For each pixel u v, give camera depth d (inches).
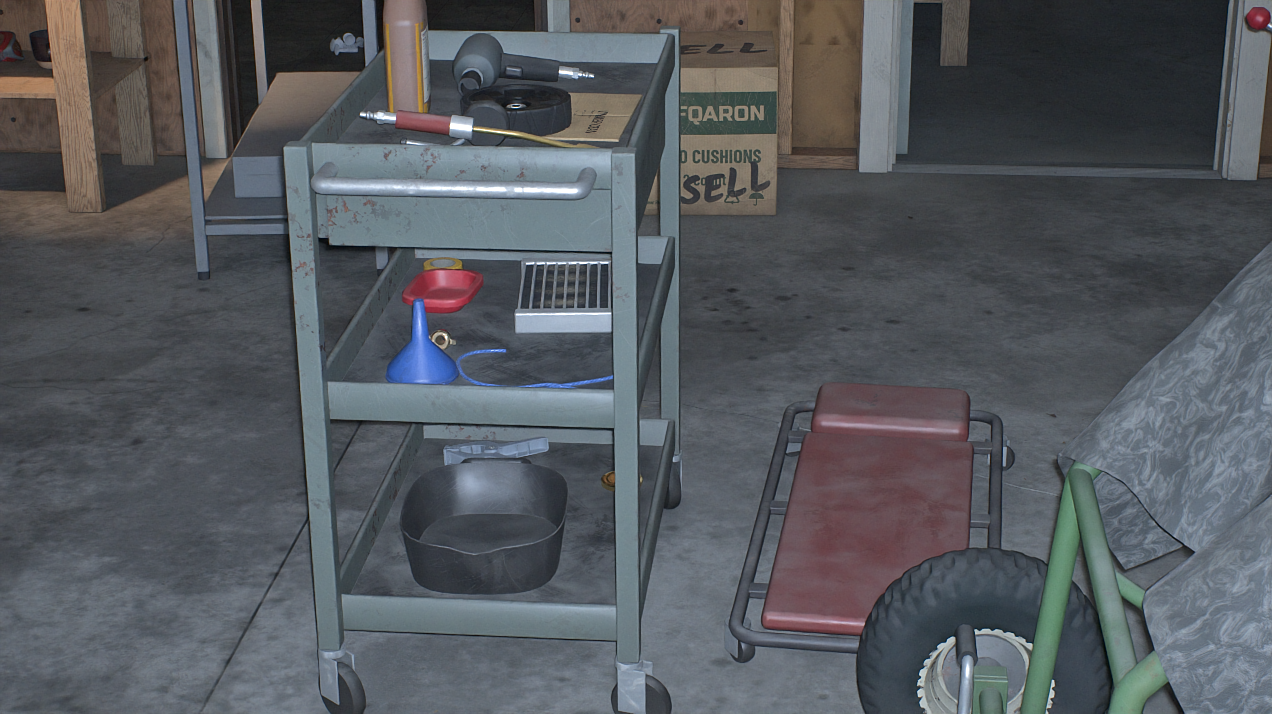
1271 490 90.40
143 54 221.82
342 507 146.74
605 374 119.99
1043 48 273.98
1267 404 90.58
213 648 128.34
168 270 194.13
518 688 123.64
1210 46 274.34
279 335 178.22
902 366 170.60
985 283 189.15
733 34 216.01
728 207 207.99
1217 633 77.09
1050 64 265.82
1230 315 93.22
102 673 125.62
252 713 121.25
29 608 133.29
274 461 154.08
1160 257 195.51
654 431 142.45
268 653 127.72
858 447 144.81
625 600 115.86
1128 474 94.57
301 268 110.56
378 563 126.74
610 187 108.67
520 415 113.84
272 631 130.27
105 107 227.70
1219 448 91.53
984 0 301.97
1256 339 91.68
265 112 208.01
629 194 107.34
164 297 187.28
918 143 232.23
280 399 165.08
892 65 218.06
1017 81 257.82
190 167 187.43
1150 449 94.06
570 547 128.54
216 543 141.66
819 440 145.96
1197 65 264.76
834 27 220.92
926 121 240.79
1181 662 77.93
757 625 130.53
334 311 183.60
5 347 176.06
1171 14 292.43
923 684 110.59
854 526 133.37
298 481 150.81
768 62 204.65
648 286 133.87
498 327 127.19
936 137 234.46
